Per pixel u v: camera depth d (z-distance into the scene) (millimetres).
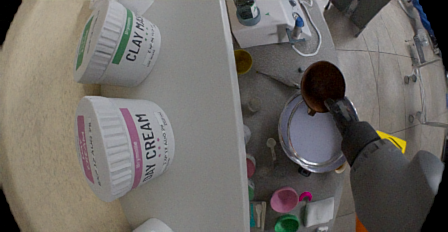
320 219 476
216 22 113
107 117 74
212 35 114
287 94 548
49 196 67
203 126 121
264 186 592
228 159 115
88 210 121
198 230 130
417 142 573
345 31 1035
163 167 120
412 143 643
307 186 526
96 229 119
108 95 170
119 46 89
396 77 780
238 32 445
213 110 117
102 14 69
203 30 117
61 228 61
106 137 67
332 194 481
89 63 74
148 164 97
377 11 457
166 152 118
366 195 93
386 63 839
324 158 403
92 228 113
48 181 74
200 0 117
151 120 109
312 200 516
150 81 139
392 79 820
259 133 593
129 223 183
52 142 94
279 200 562
